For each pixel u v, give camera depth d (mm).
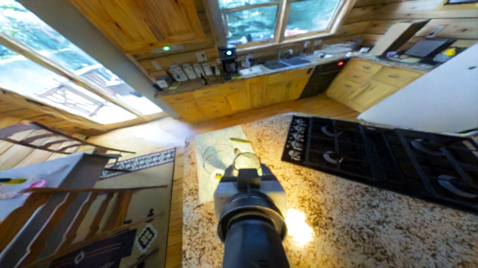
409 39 1326
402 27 1196
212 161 626
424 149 539
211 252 382
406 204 415
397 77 1300
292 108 2154
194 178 570
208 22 1203
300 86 1879
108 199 808
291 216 426
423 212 395
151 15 904
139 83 1491
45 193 545
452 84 936
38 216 658
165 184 1375
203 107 1729
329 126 677
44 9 837
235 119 2107
